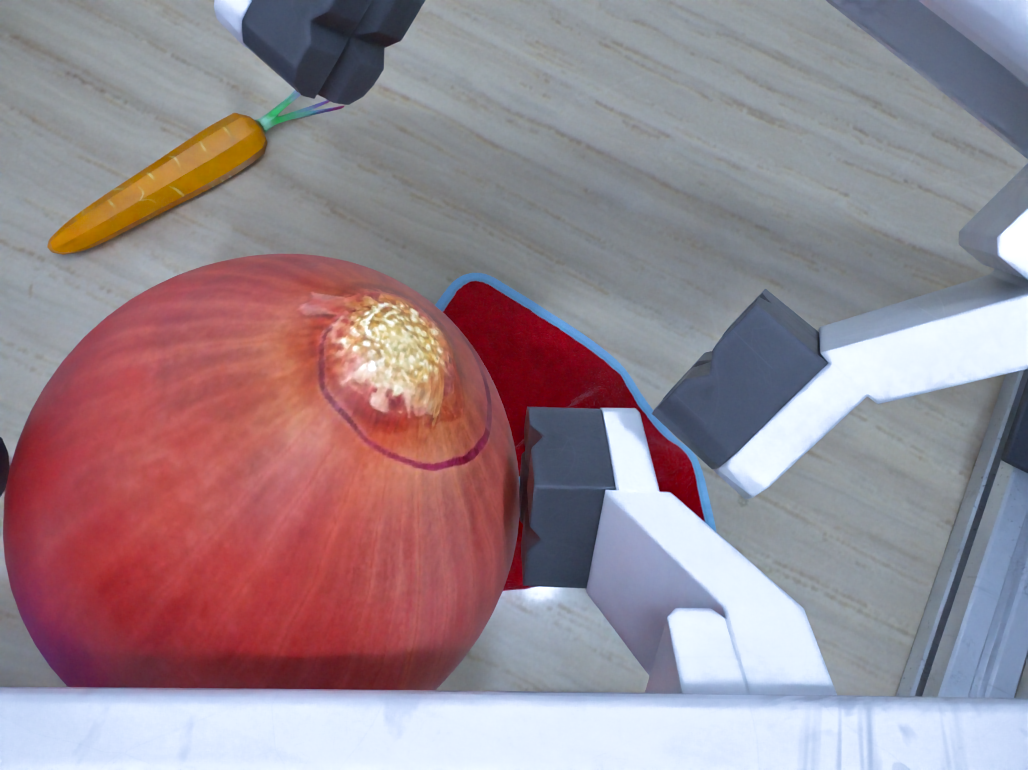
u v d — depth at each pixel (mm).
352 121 513
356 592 87
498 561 104
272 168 500
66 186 485
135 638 85
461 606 98
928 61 89
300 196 498
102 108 498
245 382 84
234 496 82
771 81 549
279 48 94
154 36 512
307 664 87
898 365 77
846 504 488
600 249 510
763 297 91
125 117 498
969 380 75
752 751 56
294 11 93
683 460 472
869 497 490
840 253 525
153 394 86
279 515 83
